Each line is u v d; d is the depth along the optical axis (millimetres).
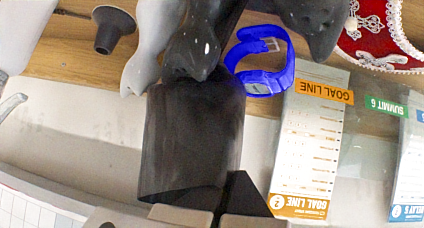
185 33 130
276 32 235
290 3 74
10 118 312
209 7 141
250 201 96
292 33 239
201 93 140
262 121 317
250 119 317
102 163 298
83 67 316
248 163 301
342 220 279
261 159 303
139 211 246
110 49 258
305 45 254
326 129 273
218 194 103
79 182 289
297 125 274
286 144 272
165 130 137
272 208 265
